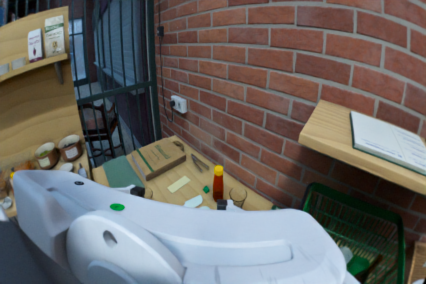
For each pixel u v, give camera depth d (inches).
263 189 29.52
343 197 14.95
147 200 3.85
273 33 22.77
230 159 35.56
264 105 26.62
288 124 23.68
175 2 40.13
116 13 94.25
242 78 29.14
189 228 2.83
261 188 29.88
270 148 27.00
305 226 2.55
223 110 34.47
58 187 2.88
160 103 57.56
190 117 44.39
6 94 20.72
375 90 12.39
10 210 12.75
